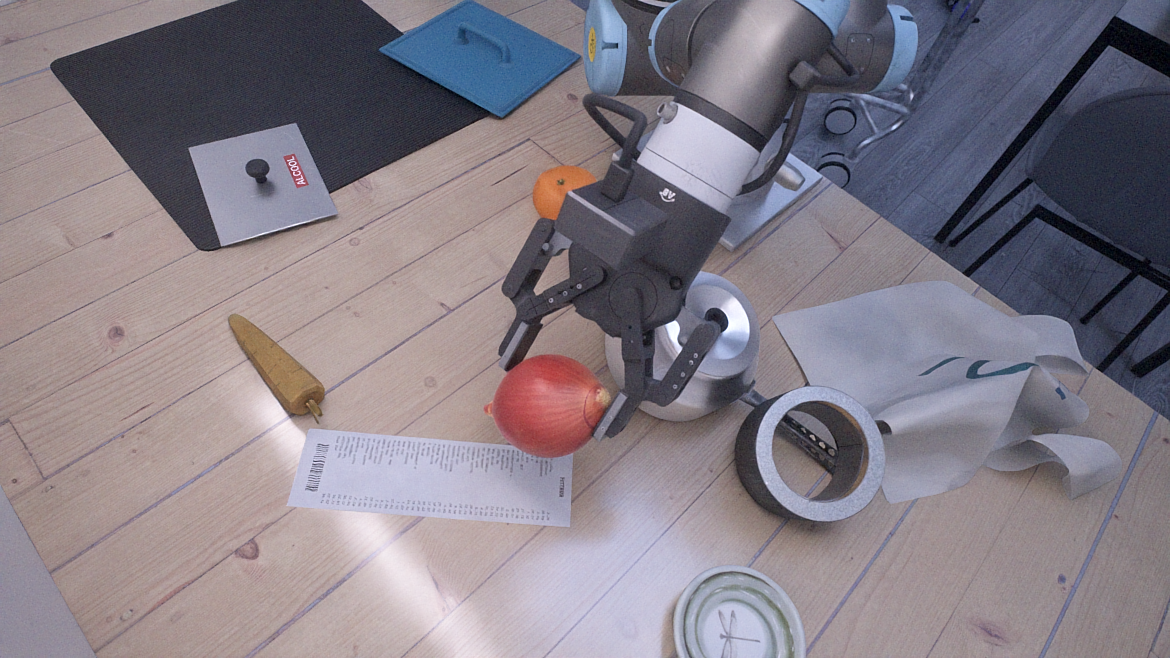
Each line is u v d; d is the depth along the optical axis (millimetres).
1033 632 518
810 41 362
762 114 372
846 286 701
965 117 2430
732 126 371
